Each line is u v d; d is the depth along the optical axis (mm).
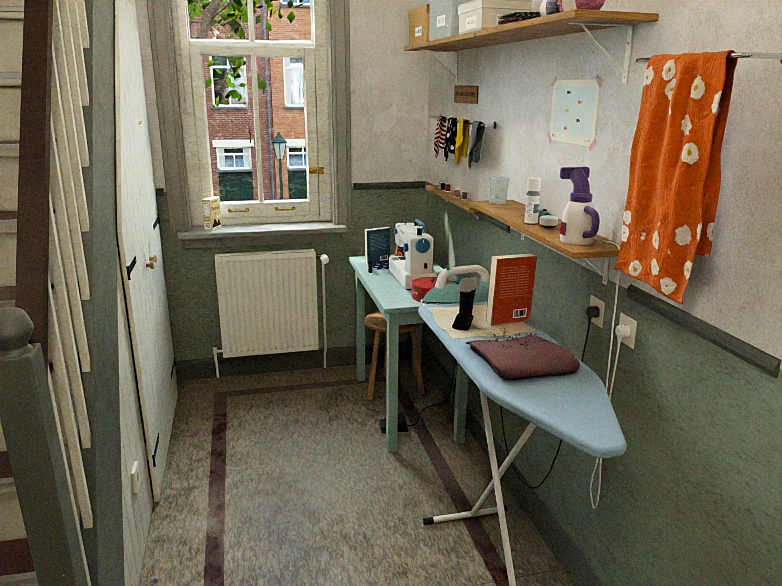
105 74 2224
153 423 2625
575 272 2102
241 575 2244
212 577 2232
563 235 1832
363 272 3266
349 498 2676
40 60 1503
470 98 2910
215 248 3545
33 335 1342
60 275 1573
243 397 3533
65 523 1367
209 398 3516
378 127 3550
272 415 3344
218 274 3495
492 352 1856
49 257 1554
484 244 2884
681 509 1645
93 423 1757
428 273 2976
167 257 3496
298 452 3009
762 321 1341
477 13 2215
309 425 3250
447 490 2737
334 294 3804
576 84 2009
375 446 3067
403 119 3569
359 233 3720
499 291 2154
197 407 3416
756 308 1355
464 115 3019
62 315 1605
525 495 2583
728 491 1472
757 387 1366
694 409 1571
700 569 1585
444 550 2379
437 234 3574
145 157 2922
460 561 2324
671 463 1674
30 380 1240
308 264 3598
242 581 2216
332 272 3756
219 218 3539
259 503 2636
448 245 3394
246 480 2789
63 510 1360
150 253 2878
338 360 3931
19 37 2103
